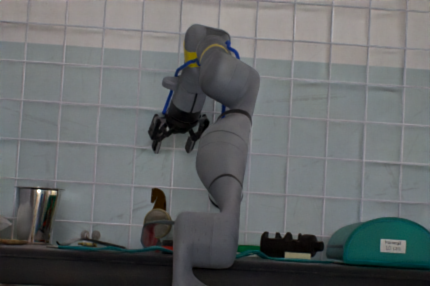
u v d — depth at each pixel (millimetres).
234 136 1945
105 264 2036
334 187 2879
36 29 2874
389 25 2928
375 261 2149
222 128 1954
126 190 2848
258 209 2863
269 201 2866
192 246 1767
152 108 2800
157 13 2896
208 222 1777
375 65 2916
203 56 2211
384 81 2913
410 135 2903
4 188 2831
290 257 2273
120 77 2874
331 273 2056
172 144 2866
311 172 2879
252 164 2873
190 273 1792
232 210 1807
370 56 2917
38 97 2857
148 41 2887
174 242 1780
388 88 2912
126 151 2857
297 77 2901
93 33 2881
